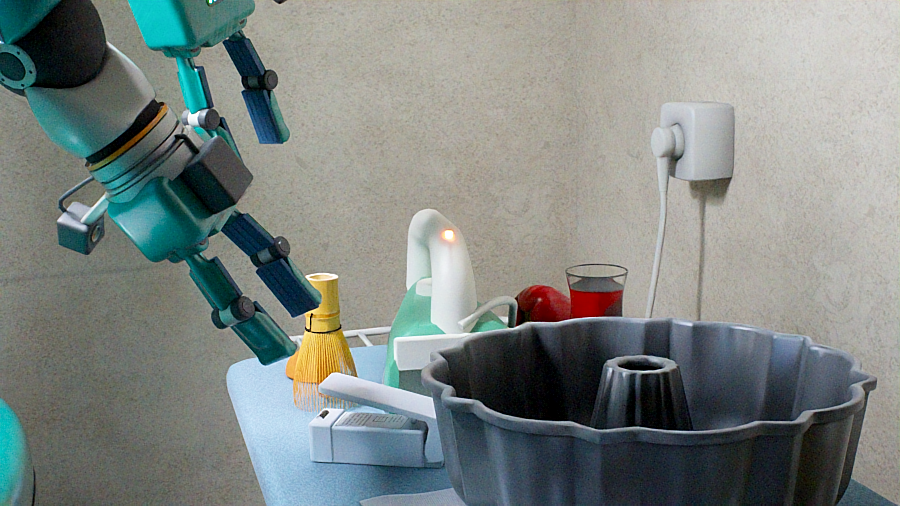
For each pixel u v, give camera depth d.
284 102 1.547
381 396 0.827
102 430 1.562
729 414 0.798
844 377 0.708
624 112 1.503
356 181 1.593
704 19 1.281
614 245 1.569
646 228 1.468
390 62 1.575
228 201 0.716
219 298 0.742
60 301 1.516
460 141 1.622
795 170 1.133
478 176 1.639
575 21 1.635
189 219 0.711
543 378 0.814
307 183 1.575
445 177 1.626
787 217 1.154
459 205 1.639
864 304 1.044
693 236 1.348
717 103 1.251
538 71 1.634
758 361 0.781
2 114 1.455
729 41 1.234
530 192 1.664
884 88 0.992
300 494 0.779
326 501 0.766
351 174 1.589
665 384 0.683
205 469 1.611
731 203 1.258
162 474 1.595
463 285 0.898
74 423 1.550
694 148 1.230
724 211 1.274
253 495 1.636
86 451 1.562
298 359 0.953
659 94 1.402
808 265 1.125
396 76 1.581
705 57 1.286
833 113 1.065
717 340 0.802
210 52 1.509
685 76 1.335
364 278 1.621
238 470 1.624
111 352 1.546
